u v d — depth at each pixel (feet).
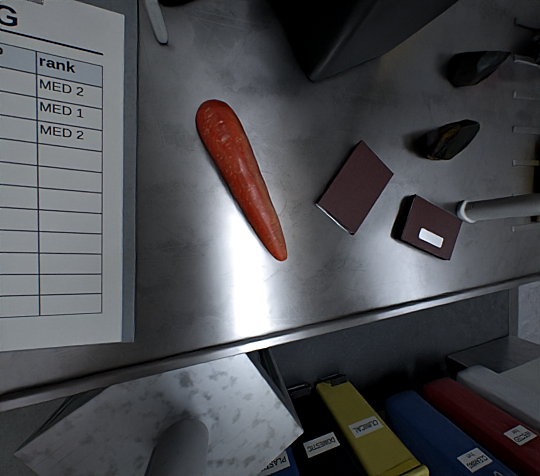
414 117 0.757
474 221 0.850
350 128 0.688
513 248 0.957
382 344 4.530
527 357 4.752
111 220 0.507
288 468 2.593
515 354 4.888
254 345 0.616
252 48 0.587
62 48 0.462
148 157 0.533
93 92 0.482
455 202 0.839
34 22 0.446
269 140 0.616
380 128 0.720
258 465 1.221
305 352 4.021
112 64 0.488
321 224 0.680
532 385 3.981
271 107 0.612
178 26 0.534
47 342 0.487
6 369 0.481
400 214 0.766
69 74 0.468
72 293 0.495
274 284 0.649
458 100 0.810
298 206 0.654
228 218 0.598
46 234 0.474
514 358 4.756
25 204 0.461
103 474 1.000
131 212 0.522
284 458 2.710
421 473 2.416
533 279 0.970
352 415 3.237
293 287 0.667
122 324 0.532
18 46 0.442
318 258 0.685
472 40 0.810
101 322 0.515
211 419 1.127
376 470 2.486
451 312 5.055
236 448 1.177
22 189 0.458
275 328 0.659
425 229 0.765
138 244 0.539
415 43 0.738
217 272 0.599
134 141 0.514
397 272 0.779
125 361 0.548
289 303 0.666
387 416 3.471
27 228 0.464
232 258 0.608
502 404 3.347
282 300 0.659
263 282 0.638
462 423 3.134
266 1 0.589
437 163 0.800
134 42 0.502
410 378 4.819
